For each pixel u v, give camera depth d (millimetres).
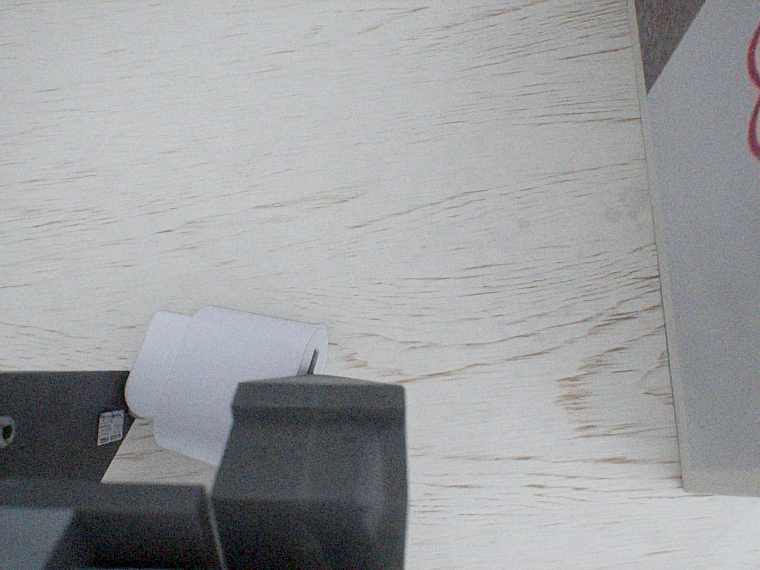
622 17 221
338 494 69
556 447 171
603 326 182
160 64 225
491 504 167
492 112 210
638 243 191
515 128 207
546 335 182
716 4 154
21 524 60
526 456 171
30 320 193
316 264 194
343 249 195
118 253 199
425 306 187
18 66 229
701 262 159
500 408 176
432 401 177
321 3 231
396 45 222
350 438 77
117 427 156
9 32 235
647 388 175
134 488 65
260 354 157
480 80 215
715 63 153
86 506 62
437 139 208
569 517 165
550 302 186
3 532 59
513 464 170
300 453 74
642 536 162
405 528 71
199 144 212
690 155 167
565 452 171
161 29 231
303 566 75
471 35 222
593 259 190
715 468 148
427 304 188
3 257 201
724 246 147
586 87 212
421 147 207
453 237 195
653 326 181
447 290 189
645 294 185
